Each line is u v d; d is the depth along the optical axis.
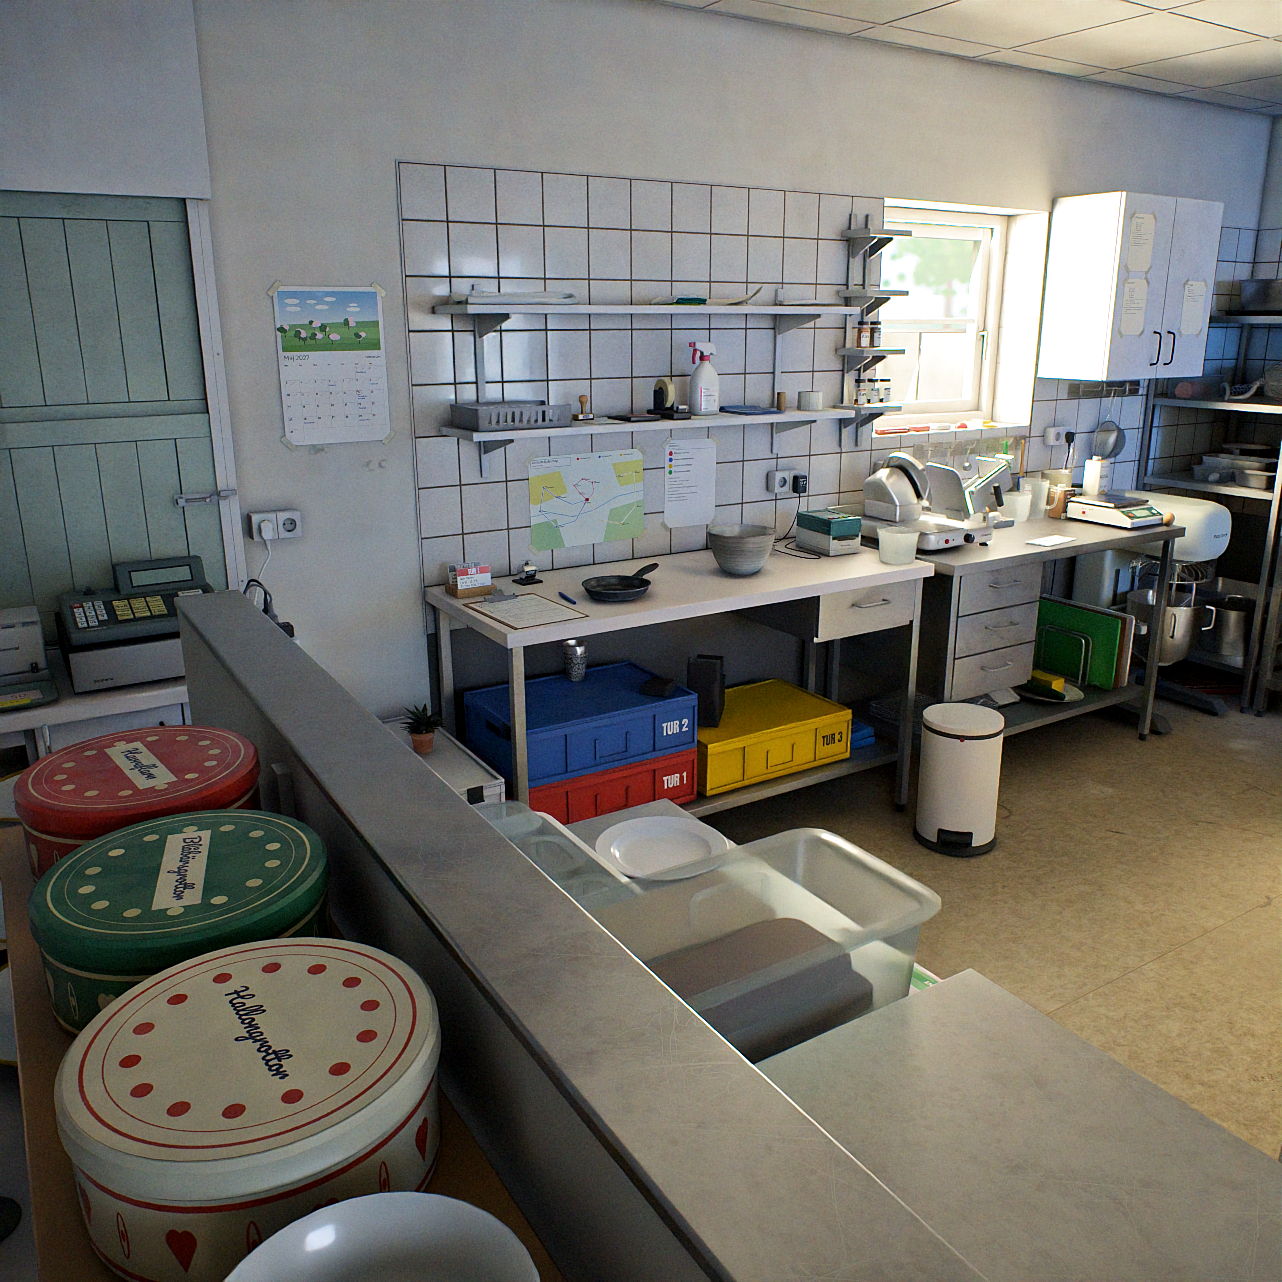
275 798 0.906
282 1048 0.522
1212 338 5.088
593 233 3.284
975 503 3.732
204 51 2.623
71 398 2.631
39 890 0.667
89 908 0.647
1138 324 4.250
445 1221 0.453
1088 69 4.056
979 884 3.324
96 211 2.560
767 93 3.491
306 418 2.963
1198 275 4.383
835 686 4.218
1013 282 4.500
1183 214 4.240
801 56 3.525
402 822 0.731
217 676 1.143
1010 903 3.215
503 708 3.193
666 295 3.470
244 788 0.848
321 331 2.929
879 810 3.831
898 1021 0.801
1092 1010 2.711
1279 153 4.944
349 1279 0.451
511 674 2.855
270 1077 0.502
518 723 2.889
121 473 2.711
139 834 0.741
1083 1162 0.664
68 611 2.406
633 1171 0.434
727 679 3.995
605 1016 0.527
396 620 3.249
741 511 3.842
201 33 2.610
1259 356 5.167
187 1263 0.465
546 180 3.165
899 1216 0.407
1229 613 4.873
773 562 3.592
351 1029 0.536
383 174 2.919
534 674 3.550
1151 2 3.187
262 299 2.832
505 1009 0.534
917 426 4.267
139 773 0.841
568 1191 0.504
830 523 3.636
